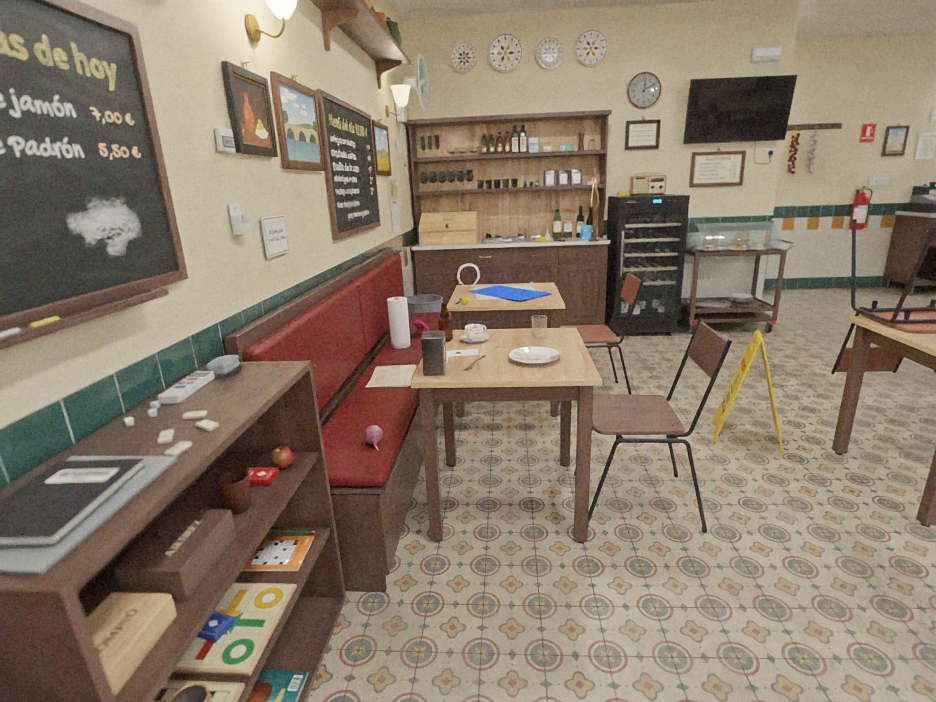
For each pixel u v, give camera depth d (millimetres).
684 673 1512
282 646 1556
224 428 1079
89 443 1034
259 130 1833
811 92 5798
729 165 4759
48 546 715
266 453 1563
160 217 1295
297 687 1407
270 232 1915
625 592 1826
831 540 2032
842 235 6261
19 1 910
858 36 5579
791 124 5896
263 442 1567
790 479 2455
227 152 1651
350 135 2919
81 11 1038
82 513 774
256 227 1839
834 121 5875
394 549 1943
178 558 1013
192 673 1150
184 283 1420
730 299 4983
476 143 4841
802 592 1785
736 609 1729
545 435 2995
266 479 1384
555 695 1465
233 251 1680
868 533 2060
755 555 1973
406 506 2183
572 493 2425
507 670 1549
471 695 1476
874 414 3070
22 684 701
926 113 5783
